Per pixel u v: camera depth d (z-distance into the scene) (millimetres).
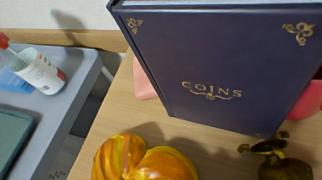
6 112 495
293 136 246
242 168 244
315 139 237
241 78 155
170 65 177
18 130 468
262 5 102
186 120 292
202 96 206
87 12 455
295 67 125
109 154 264
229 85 170
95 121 349
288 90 147
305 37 105
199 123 283
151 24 140
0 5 553
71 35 529
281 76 137
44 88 468
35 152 425
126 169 241
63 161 706
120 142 276
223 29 120
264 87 155
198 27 126
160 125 308
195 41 138
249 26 111
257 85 156
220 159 257
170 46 154
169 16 127
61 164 703
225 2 122
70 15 486
